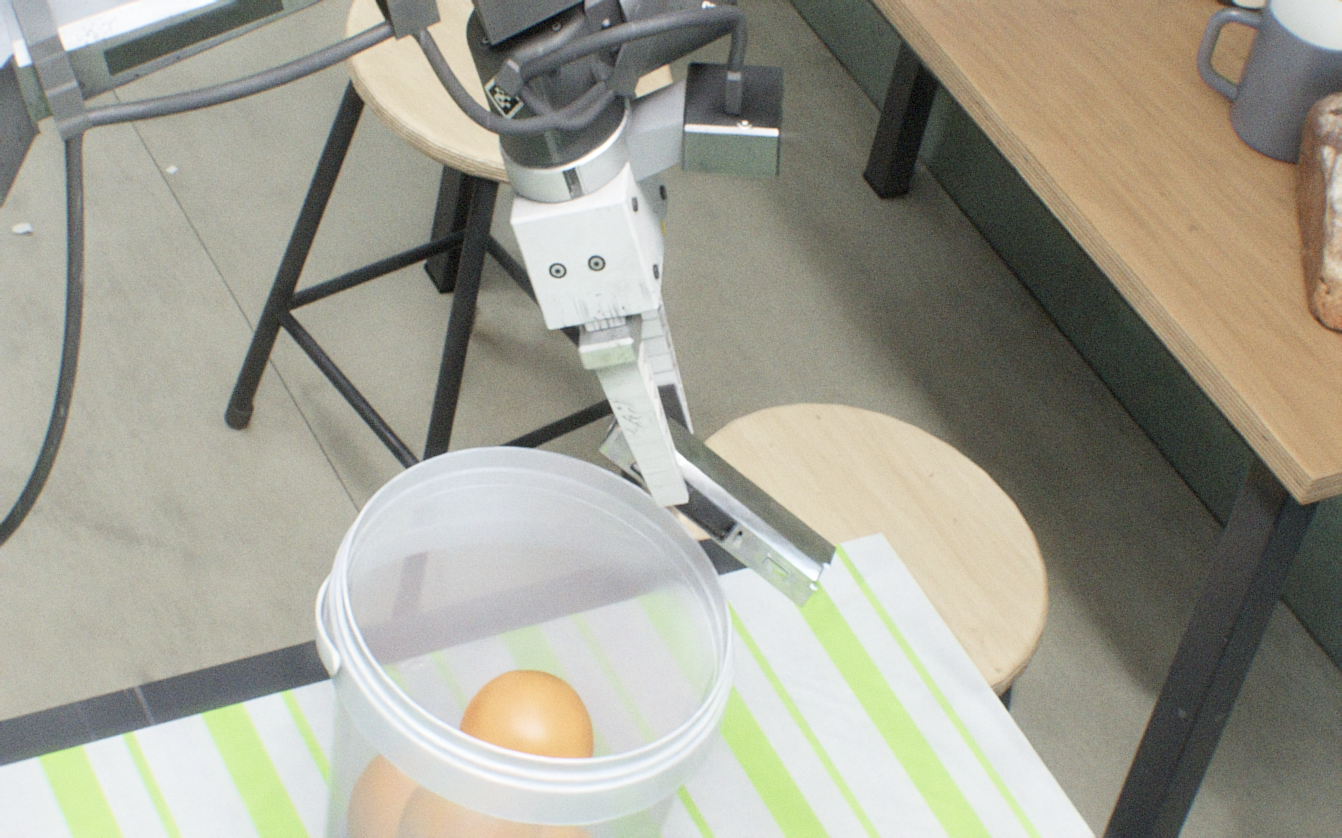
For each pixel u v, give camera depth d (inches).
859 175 134.67
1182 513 122.63
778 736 64.28
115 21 44.09
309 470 112.86
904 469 92.18
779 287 127.44
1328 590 117.66
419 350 119.24
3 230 118.82
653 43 47.51
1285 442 77.21
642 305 49.80
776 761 63.73
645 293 49.63
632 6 47.30
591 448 117.34
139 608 105.84
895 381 124.62
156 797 59.24
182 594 106.79
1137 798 87.42
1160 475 124.08
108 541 107.85
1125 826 88.14
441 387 103.58
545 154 48.29
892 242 131.58
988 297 130.26
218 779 59.93
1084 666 114.68
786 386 122.78
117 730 60.41
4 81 43.62
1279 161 86.71
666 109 48.79
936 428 123.01
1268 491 80.23
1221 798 111.18
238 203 123.34
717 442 91.04
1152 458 124.77
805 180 133.47
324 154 106.24
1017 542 90.85
